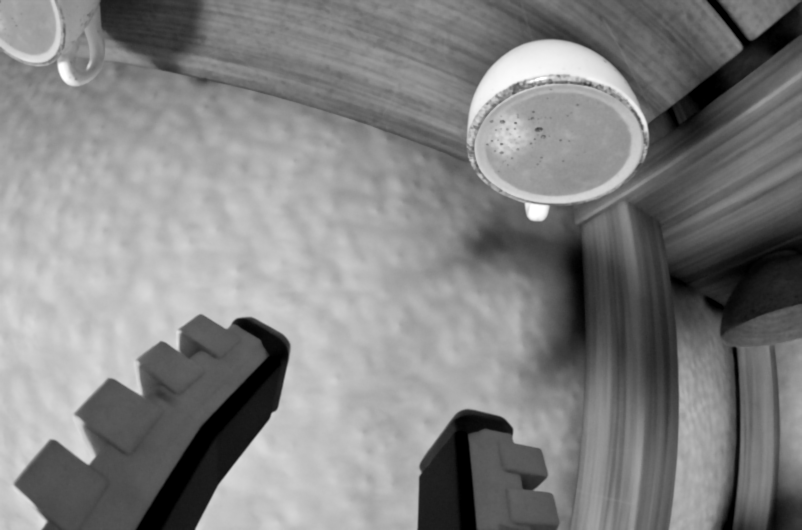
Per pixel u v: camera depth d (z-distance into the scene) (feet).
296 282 0.494
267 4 0.369
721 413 0.788
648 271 0.529
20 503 0.238
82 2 0.235
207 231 0.469
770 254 0.572
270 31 0.410
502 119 0.347
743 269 0.670
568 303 0.661
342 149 0.593
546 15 0.337
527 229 0.683
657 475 0.402
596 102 0.295
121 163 0.446
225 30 0.406
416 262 0.571
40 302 0.342
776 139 0.328
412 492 0.449
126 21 0.367
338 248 0.532
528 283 0.639
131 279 0.408
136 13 0.357
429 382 0.513
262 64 0.467
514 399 0.552
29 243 0.353
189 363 0.168
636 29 0.313
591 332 0.579
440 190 0.637
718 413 0.781
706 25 0.265
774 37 0.781
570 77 0.275
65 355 0.340
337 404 0.459
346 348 0.488
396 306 0.535
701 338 0.838
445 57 0.428
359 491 0.427
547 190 0.439
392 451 0.461
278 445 0.414
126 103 0.476
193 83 0.534
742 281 0.611
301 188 0.543
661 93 0.383
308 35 0.416
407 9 0.367
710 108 0.384
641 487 0.384
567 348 0.625
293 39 0.423
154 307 0.411
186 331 0.185
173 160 0.481
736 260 0.641
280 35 0.417
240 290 0.462
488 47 0.400
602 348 0.543
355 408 0.465
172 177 0.472
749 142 0.358
